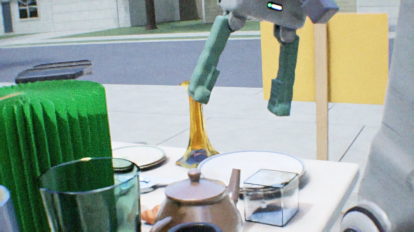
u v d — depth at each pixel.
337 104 5.079
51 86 0.652
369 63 1.577
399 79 0.361
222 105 5.389
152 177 1.109
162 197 1.029
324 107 1.665
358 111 4.726
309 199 0.967
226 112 5.049
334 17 1.592
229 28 0.518
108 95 6.462
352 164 1.143
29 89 0.642
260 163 1.143
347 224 0.428
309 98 1.703
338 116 4.588
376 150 0.394
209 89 0.528
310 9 0.462
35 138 0.555
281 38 0.540
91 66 3.340
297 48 0.550
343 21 1.582
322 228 0.855
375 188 0.403
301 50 1.673
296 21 0.523
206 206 0.710
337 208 0.949
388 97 0.376
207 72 0.524
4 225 0.351
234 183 0.841
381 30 1.532
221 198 0.728
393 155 0.376
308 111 4.860
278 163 1.126
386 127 0.383
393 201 0.383
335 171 1.107
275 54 1.720
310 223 0.864
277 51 1.714
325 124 1.678
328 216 0.896
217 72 0.526
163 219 0.694
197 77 0.522
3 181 0.537
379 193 0.399
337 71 1.633
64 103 0.543
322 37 1.608
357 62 1.594
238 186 0.843
